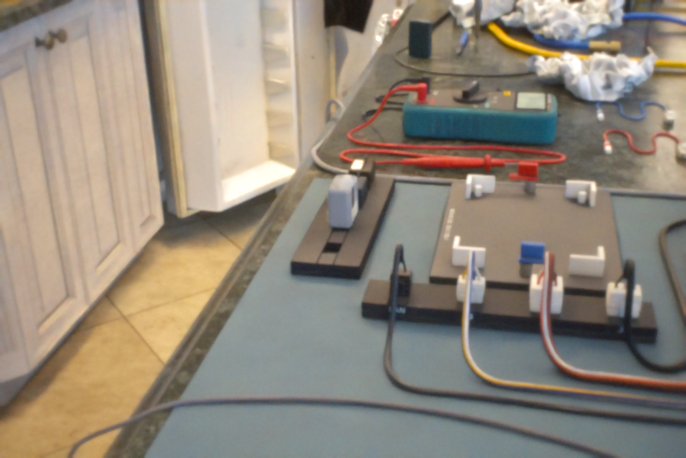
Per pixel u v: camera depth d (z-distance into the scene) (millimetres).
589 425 562
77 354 2287
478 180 866
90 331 2387
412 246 793
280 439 556
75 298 2230
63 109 2113
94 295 2336
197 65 2542
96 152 2287
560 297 652
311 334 665
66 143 2140
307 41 3106
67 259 2180
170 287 2597
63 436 1990
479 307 669
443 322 672
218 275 2657
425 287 698
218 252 2794
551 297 628
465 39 1455
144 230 2614
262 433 562
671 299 700
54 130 2080
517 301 675
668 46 1418
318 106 3342
